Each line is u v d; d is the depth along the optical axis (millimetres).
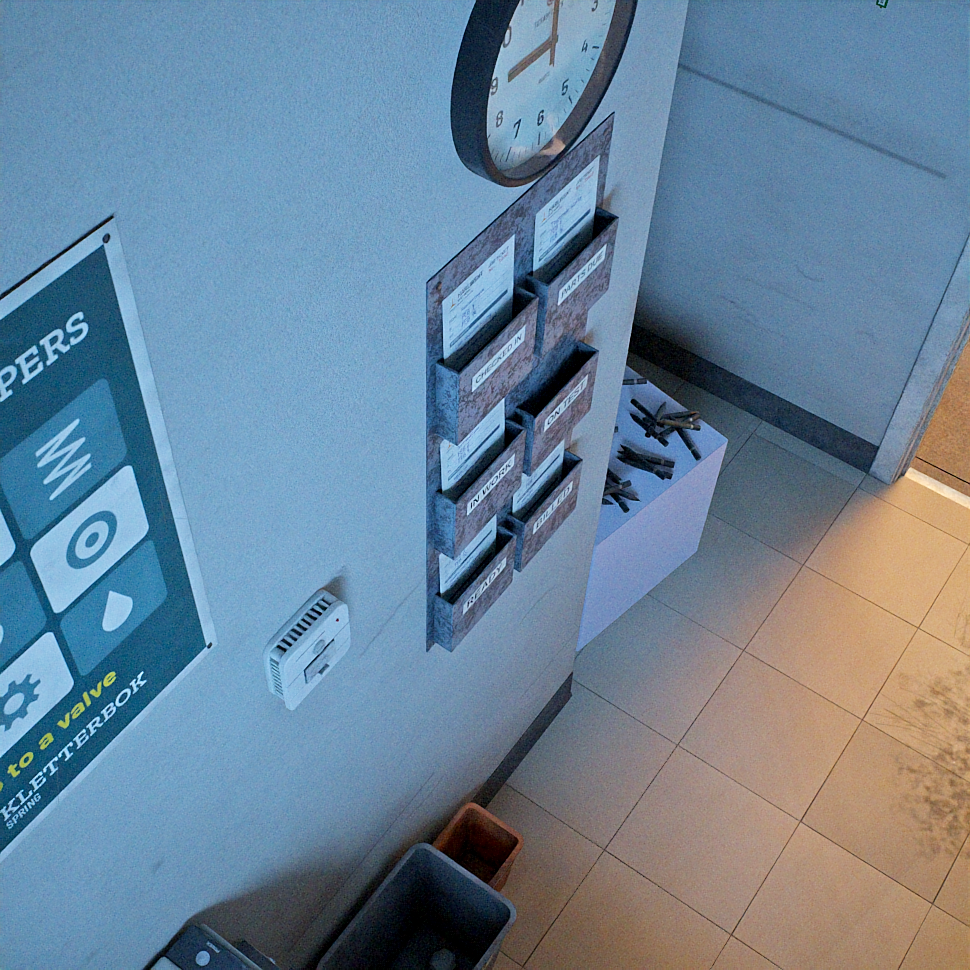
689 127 3088
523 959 2670
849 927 2725
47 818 1319
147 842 1542
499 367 1621
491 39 1229
